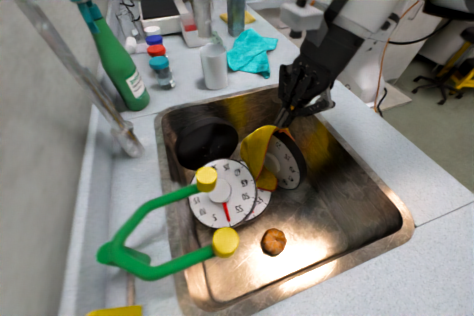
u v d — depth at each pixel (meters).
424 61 2.400
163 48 0.523
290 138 0.434
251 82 0.555
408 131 1.679
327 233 0.491
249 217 0.486
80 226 0.252
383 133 0.430
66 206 0.269
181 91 0.531
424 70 2.274
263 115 0.610
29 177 0.226
